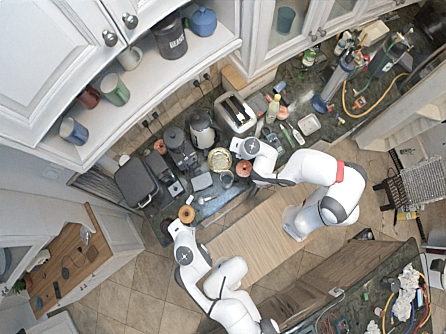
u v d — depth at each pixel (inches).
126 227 80.13
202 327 86.86
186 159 39.39
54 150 22.96
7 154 28.07
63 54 12.35
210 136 39.66
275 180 27.67
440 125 25.77
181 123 45.81
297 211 36.05
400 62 20.08
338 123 32.37
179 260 29.05
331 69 26.58
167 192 47.88
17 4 6.73
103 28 12.04
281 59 22.13
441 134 26.98
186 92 39.51
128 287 96.77
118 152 47.80
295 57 32.68
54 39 10.70
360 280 36.04
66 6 8.78
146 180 36.47
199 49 20.43
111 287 99.94
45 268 69.38
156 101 24.27
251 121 34.10
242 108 34.67
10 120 14.63
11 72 10.90
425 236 42.96
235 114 35.17
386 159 49.91
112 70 24.86
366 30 21.77
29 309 110.68
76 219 53.28
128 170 37.41
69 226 63.20
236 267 35.97
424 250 46.36
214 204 45.91
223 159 43.75
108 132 26.28
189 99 42.30
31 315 110.10
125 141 45.39
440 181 27.49
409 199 40.85
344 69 20.35
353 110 30.30
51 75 13.62
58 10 8.92
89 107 26.07
